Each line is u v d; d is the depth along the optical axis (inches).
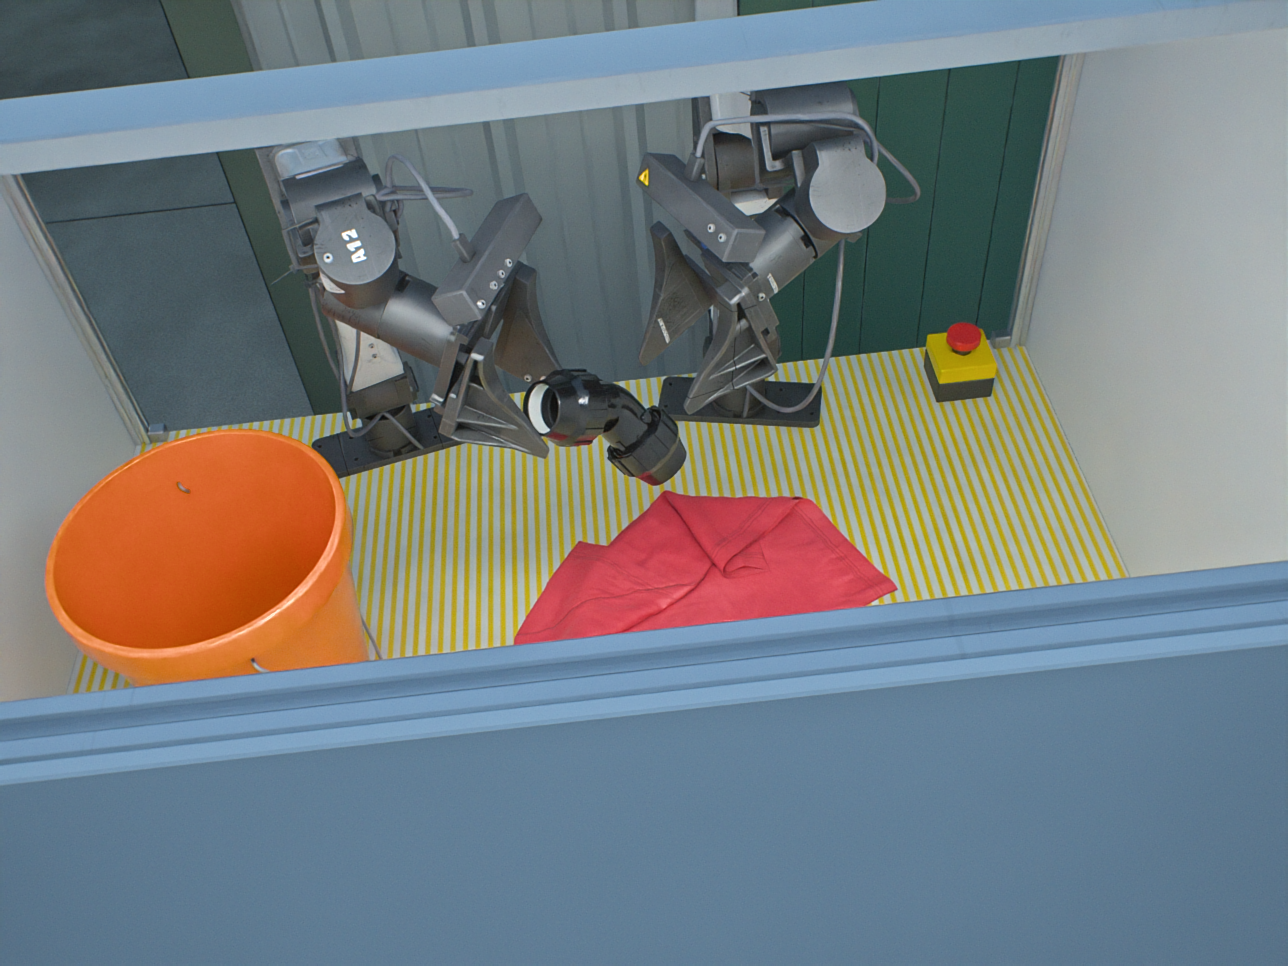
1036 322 59.20
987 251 77.79
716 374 38.39
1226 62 38.93
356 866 14.11
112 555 45.34
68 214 139.94
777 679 12.37
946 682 12.23
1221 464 42.14
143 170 145.09
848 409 59.28
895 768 13.41
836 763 13.23
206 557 48.88
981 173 73.47
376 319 36.81
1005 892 15.97
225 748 12.32
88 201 141.46
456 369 37.80
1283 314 37.19
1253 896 16.64
